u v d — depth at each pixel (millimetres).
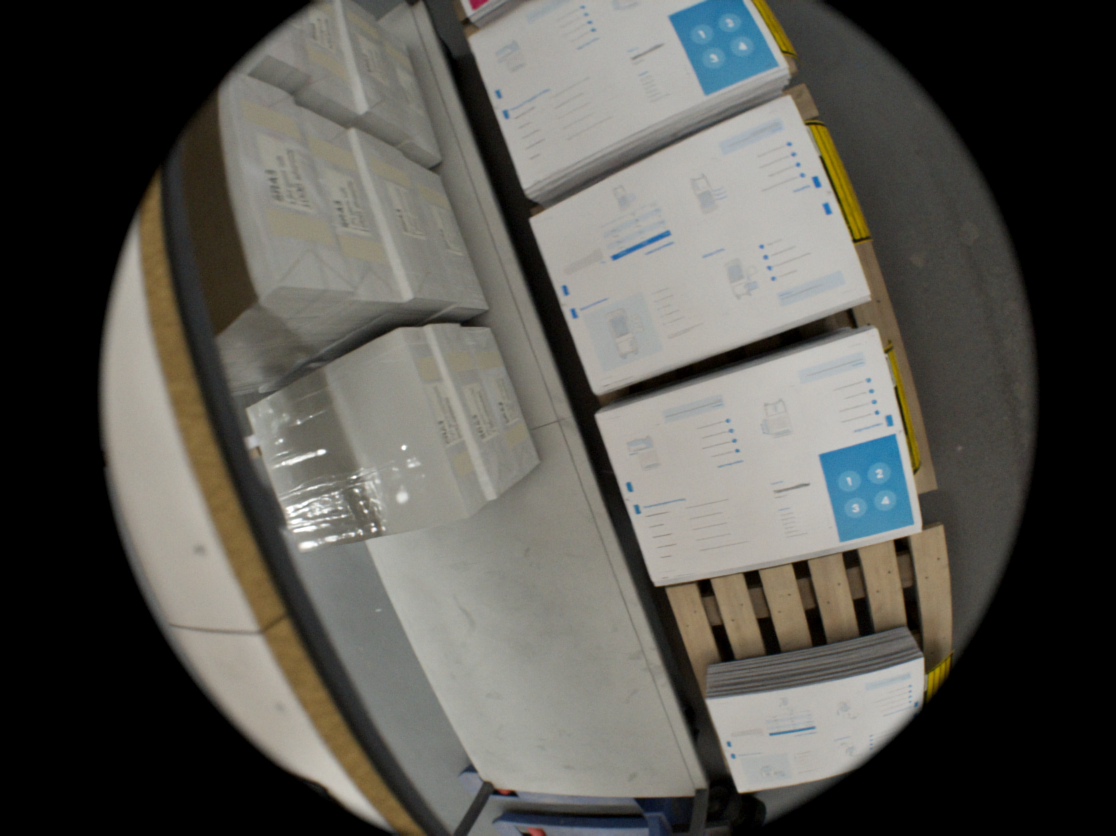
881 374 560
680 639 1083
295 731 235
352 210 578
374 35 708
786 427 614
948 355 788
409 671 1443
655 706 916
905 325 809
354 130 623
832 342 575
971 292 752
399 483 666
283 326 513
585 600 925
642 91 596
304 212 470
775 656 854
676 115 593
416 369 627
